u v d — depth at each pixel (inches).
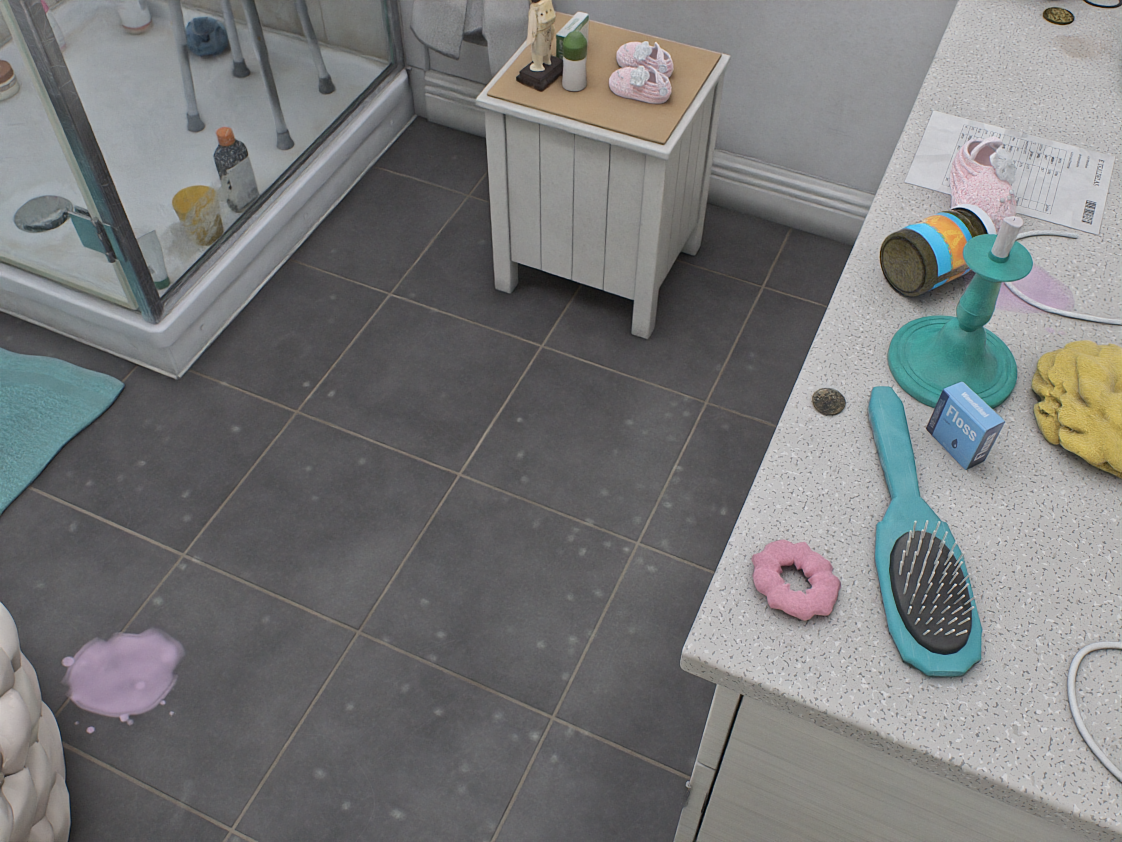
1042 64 45.07
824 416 33.05
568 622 65.84
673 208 75.14
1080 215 38.98
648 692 63.00
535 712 62.18
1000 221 37.66
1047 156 41.13
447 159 94.15
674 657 64.41
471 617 66.01
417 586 67.35
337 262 85.83
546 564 68.41
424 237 87.76
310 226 87.84
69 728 61.41
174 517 70.49
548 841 57.62
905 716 26.97
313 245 87.07
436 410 76.32
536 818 58.38
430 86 94.75
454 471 73.02
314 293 83.62
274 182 82.96
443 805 58.79
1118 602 29.04
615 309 82.72
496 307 82.78
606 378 78.29
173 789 59.25
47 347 79.88
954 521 30.65
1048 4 48.04
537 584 67.50
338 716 61.96
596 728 61.60
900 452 31.38
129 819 58.22
